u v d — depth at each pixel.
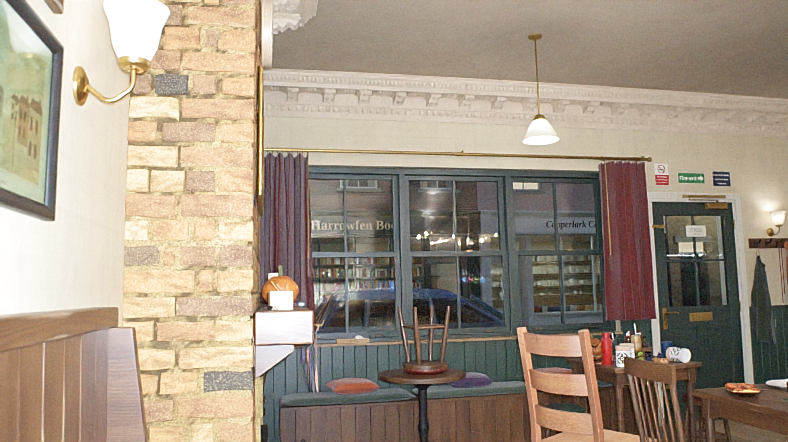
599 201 5.809
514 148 5.530
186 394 1.810
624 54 4.670
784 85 5.430
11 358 0.898
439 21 4.043
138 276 1.814
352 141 5.231
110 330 1.469
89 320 1.256
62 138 1.263
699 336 5.706
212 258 1.863
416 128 5.361
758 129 6.066
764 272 5.787
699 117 5.903
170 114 1.885
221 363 1.835
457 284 5.388
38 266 1.130
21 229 1.050
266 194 4.930
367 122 5.277
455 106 5.406
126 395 1.459
